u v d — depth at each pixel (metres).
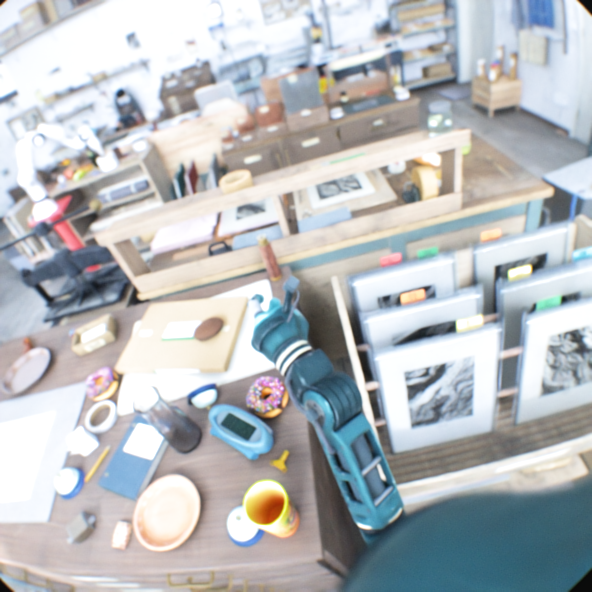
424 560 0.089
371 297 1.083
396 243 1.362
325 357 0.496
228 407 0.843
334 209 1.470
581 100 2.854
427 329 0.955
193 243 1.597
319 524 0.659
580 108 2.906
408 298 0.911
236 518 0.650
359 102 2.959
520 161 3.048
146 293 1.410
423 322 0.944
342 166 1.119
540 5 2.742
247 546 0.657
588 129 2.895
